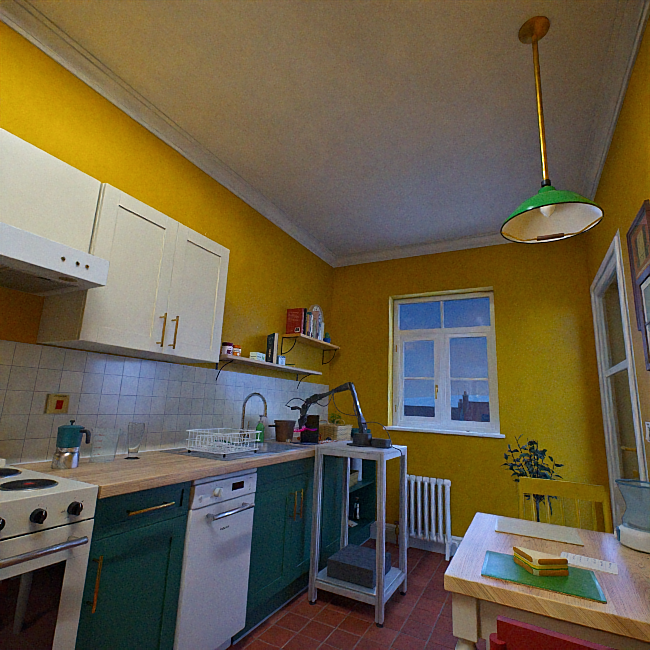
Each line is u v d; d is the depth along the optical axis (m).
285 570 2.253
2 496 1.095
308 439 2.955
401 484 2.454
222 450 2.327
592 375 3.052
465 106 2.105
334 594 2.493
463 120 2.207
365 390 3.915
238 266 2.915
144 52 1.863
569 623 0.956
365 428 2.660
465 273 3.678
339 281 4.315
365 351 4.000
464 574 1.075
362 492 3.699
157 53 1.865
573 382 3.102
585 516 2.899
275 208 3.280
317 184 2.917
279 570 2.214
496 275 3.542
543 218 1.595
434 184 2.849
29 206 1.420
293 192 3.043
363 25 1.682
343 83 1.990
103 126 2.013
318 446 2.534
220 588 1.771
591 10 1.577
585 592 0.984
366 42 1.760
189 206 2.512
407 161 2.597
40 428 1.670
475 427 3.514
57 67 1.824
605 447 2.910
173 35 1.768
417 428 3.641
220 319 2.254
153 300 1.861
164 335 1.897
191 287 2.080
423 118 2.206
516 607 0.980
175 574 1.570
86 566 1.225
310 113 2.206
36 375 1.667
